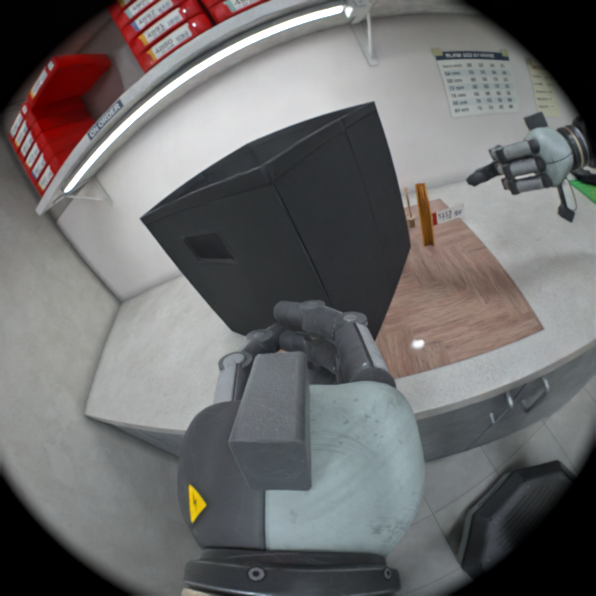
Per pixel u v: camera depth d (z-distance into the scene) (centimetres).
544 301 28.6
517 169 19.6
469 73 39.6
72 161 40.6
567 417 55.5
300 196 21.8
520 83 34.7
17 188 57.2
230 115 58.1
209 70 42.6
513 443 67.0
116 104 33.3
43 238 71.6
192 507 5.3
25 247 59.8
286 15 25.7
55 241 79.3
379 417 6.4
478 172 25.9
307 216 22.9
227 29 25.5
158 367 61.2
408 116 54.1
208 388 48.9
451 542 50.8
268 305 36.2
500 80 37.2
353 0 21.3
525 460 58.0
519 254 37.3
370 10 28.8
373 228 35.1
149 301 96.0
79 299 84.8
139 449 75.3
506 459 64.2
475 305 36.0
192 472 6.2
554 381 31.7
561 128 12.8
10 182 52.5
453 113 50.1
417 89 47.9
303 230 22.7
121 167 67.3
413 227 57.7
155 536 50.6
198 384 50.9
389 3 24.6
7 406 32.5
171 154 65.7
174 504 70.4
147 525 51.9
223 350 55.5
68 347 68.4
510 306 32.1
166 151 64.9
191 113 57.0
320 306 15.4
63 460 41.8
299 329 36.8
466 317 35.5
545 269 31.8
